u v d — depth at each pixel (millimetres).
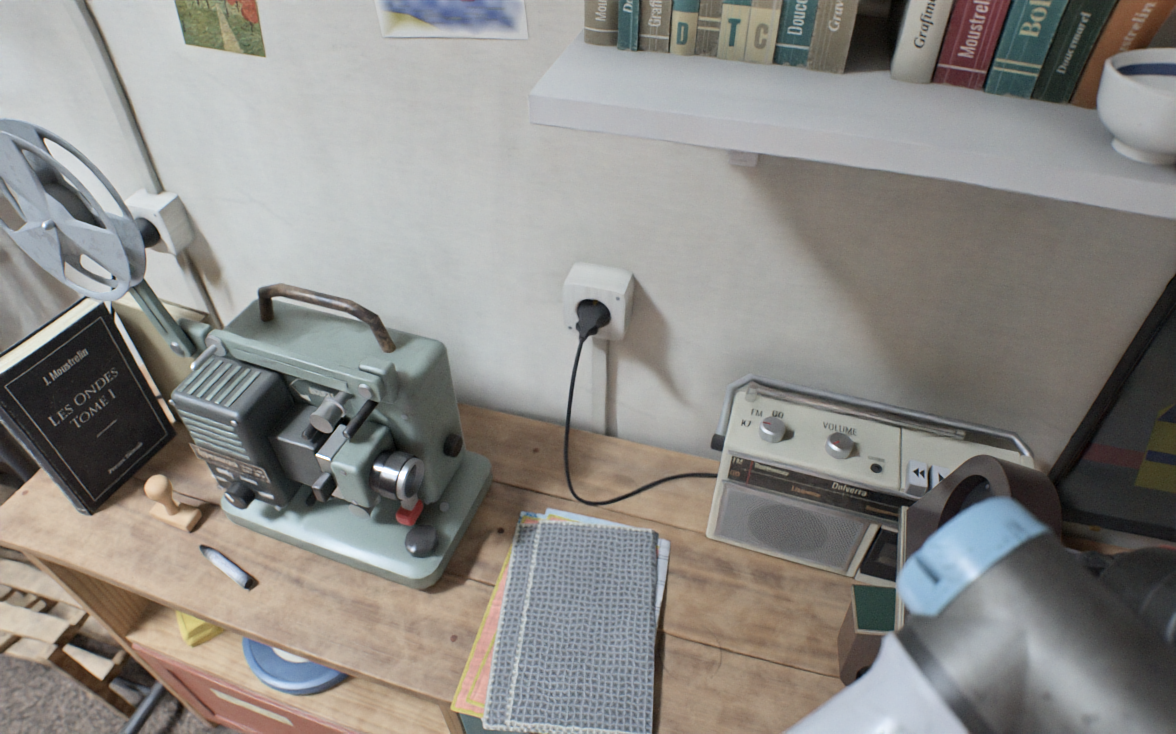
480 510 853
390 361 661
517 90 662
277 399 714
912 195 623
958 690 239
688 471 896
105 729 1315
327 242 867
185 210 901
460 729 798
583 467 900
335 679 1000
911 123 389
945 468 666
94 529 825
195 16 701
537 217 752
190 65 745
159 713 1338
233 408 675
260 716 1115
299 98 736
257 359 680
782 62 446
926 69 424
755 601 769
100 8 727
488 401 986
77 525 828
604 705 677
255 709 1086
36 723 1330
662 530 833
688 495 870
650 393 883
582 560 791
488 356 923
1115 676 218
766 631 744
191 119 796
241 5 679
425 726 975
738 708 686
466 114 694
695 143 407
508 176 728
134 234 608
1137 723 211
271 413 710
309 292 698
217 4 685
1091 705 218
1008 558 250
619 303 747
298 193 826
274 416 715
